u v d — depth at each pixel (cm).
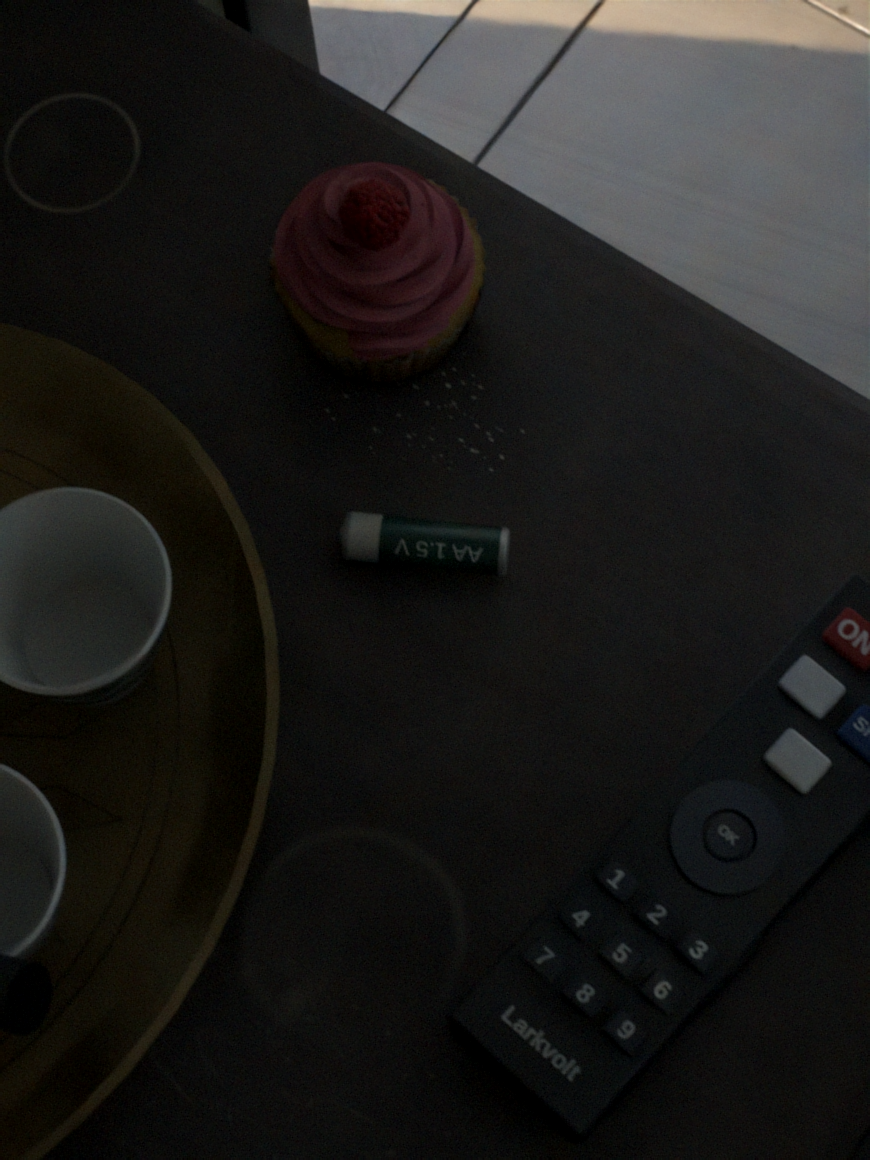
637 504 74.2
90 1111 66.6
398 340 72.6
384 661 72.8
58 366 74.7
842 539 73.6
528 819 70.9
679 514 74.1
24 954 66.2
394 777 71.5
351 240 70.5
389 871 70.5
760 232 139.9
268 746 70.0
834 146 141.7
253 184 78.5
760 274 139.0
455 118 143.2
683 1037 68.6
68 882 70.4
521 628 73.0
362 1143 67.9
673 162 141.7
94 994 69.3
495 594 73.4
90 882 70.4
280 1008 69.3
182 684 72.4
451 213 73.7
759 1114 67.8
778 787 68.7
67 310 77.2
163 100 79.7
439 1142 67.8
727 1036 68.6
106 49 80.5
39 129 79.5
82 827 70.9
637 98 143.2
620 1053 66.3
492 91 143.7
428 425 75.4
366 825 71.0
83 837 70.9
